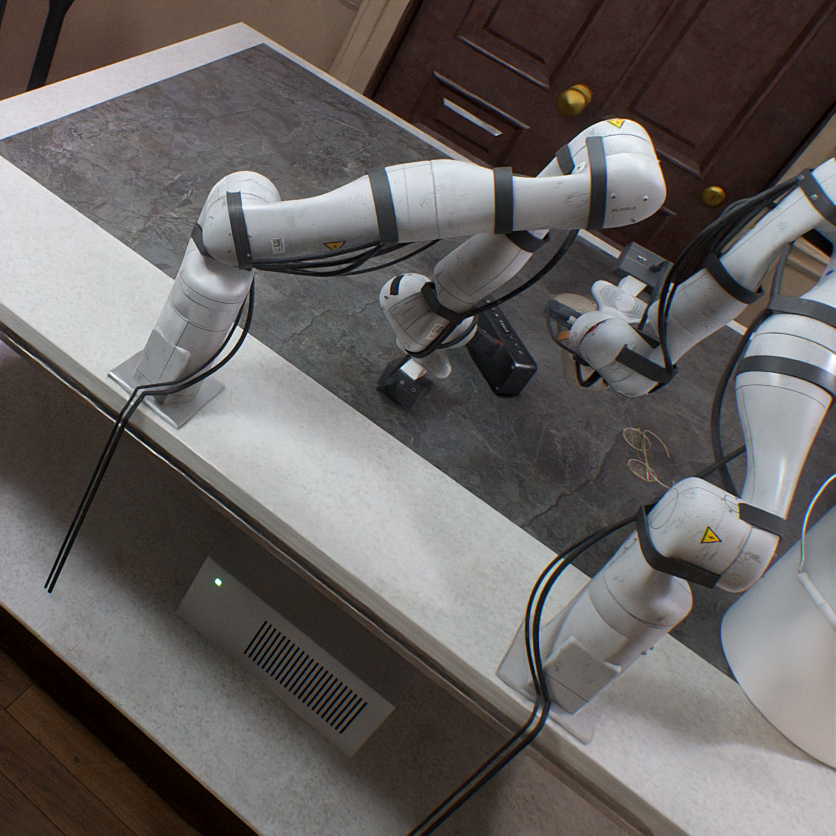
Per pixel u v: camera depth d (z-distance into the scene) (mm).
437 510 1449
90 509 2089
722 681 1373
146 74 2180
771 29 2102
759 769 1280
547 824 1874
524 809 1882
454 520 1445
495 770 1259
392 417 1573
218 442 1414
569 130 2396
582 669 1206
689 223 2322
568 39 2334
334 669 1788
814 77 2088
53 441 2196
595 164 1136
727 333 2122
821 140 2063
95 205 1751
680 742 1272
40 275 1565
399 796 1823
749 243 1234
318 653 1796
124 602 1948
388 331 1743
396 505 1431
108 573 1986
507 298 1316
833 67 2064
